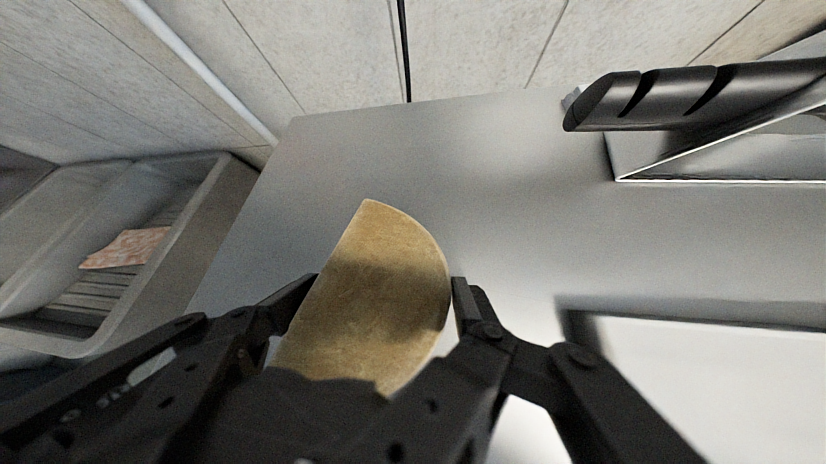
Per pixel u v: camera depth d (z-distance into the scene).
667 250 0.102
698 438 0.065
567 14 0.223
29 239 0.574
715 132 0.091
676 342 0.076
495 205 0.131
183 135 0.468
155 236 0.494
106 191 0.511
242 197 0.522
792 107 0.076
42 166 0.635
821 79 0.073
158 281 0.363
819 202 0.101
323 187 0.167
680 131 0.102
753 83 0.078
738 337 0.073
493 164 0.148
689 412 0.068
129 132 0.470
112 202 0.506
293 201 0.165
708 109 0.087
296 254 0.140
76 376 0.050
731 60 0.255
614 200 0.119
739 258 0.095
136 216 0.547
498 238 0.120
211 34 0.263
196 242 0.421
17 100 0.396
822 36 0.076
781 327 0.076
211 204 0.449
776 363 0.069
